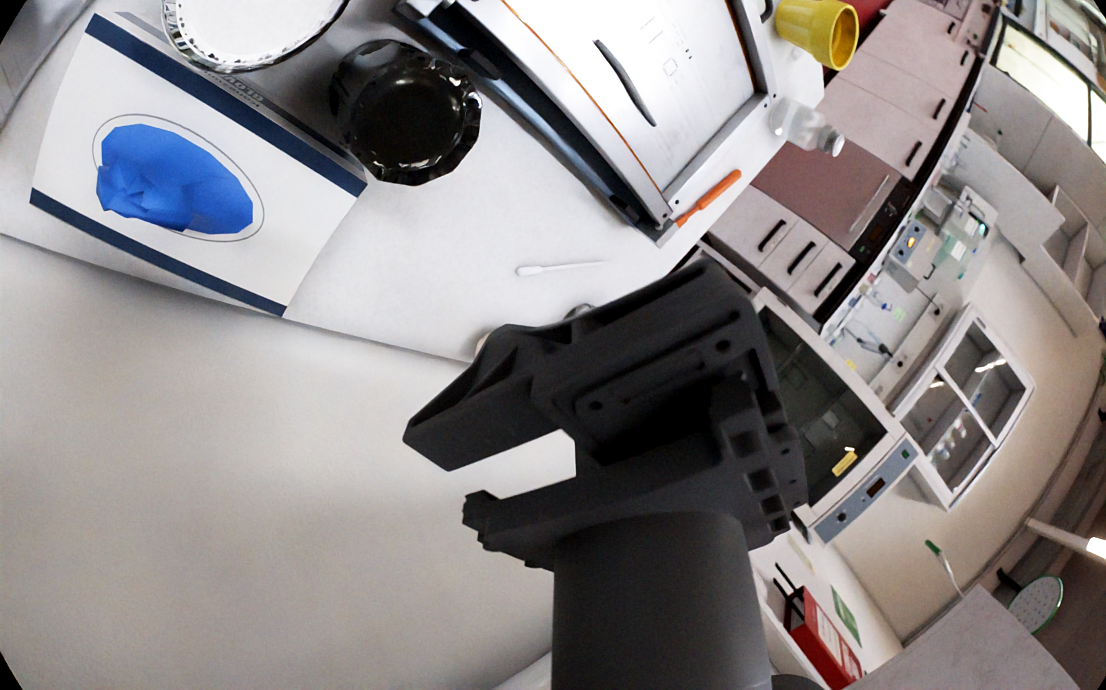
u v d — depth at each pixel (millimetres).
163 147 89
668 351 70
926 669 159
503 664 190
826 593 817
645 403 81
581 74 243
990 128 951
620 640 58
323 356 303
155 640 52
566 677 58
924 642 204
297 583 145
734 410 65
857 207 1260
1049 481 662
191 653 65
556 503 83
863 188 1243
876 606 1323
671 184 391
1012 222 938
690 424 86
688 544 71
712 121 348
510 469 384
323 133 191
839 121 1324
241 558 128
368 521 218
